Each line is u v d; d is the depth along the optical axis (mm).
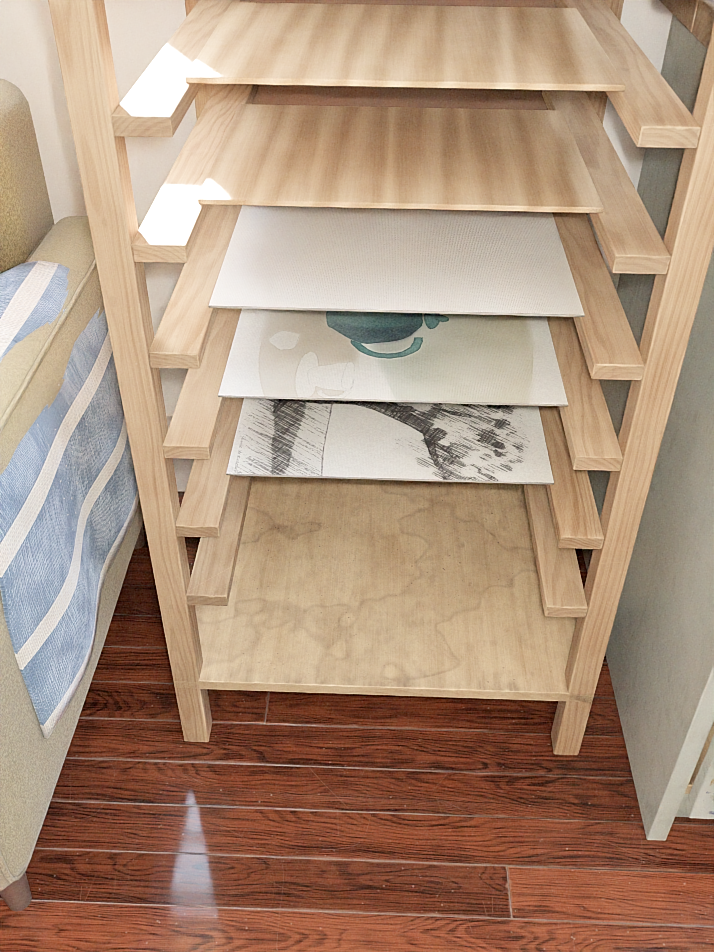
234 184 937
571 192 929
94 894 1140
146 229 865
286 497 1523
